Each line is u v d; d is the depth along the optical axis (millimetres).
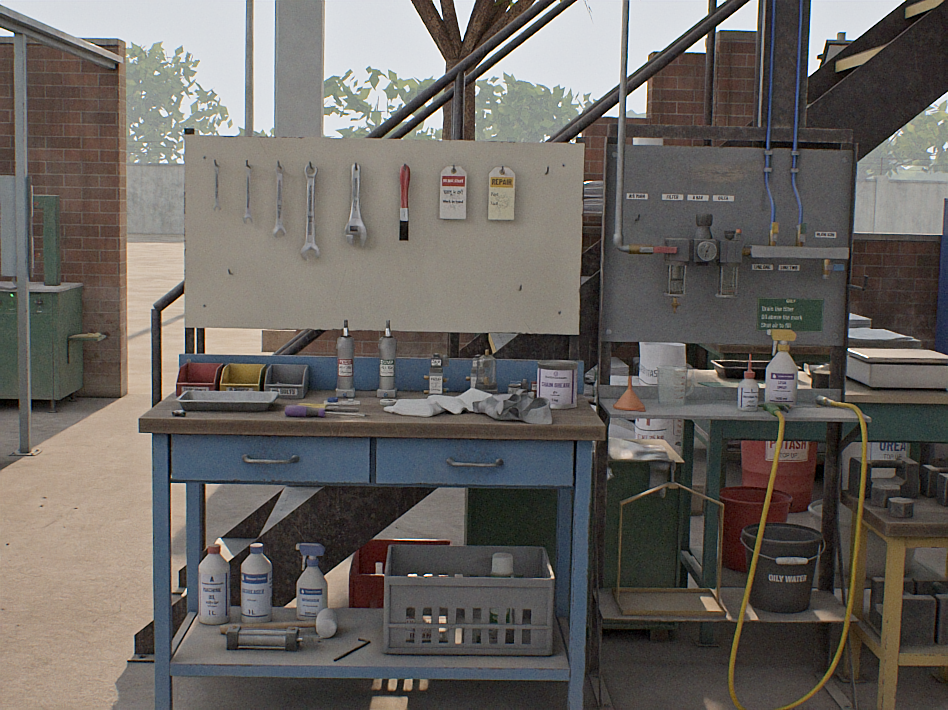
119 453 7353
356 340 9300
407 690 3933
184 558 5288
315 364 3982
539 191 3923
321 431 3453
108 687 3898
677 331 3998
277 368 3970
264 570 3864
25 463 7029
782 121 3932
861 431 3719
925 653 3743
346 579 5052
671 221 3960
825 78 4725
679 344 6418
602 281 3944
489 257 3942
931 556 5553
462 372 3997
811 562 3862
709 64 4719
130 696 3833
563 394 3726
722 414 3756
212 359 3973
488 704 3838
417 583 3618
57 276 8749
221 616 3864
